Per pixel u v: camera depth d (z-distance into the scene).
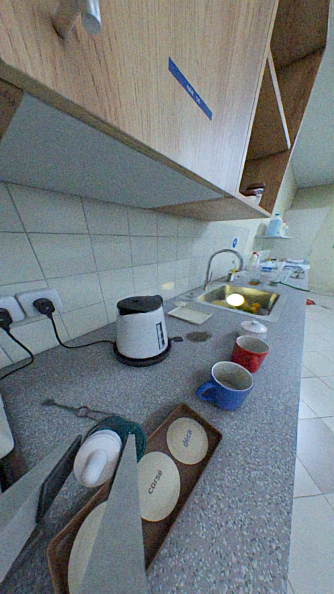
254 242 1.950
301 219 2.627
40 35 0.110
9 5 0.098
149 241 0.661
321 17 0.458
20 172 0.273
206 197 0.424
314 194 2.760
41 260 0.409
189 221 0.816
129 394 0.358
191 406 0.333
